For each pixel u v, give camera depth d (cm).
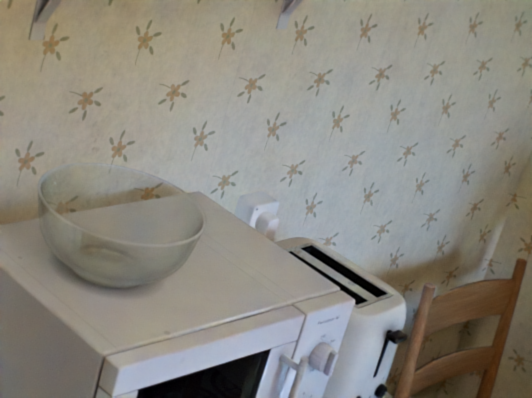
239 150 214.8
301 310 177.1
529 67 275.4
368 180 248.8
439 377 270.9
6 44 167.6
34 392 163.5
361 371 201.5
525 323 301.6
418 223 271.5
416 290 285.4
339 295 184.1
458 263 294.5
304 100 221.5
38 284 163.1
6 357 166.8
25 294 162.0
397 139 249.5
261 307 174.0
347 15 219.0
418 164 259.9
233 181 217.7
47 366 160.8
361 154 242.7
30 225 177.1
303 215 238.1
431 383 269.3
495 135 278.4
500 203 295.9
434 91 251.2
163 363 157.0
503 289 274.5
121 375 151.9
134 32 183.9
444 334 307.1
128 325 160.2
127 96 189.2
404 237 269.9
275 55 209.9
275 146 221.6
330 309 180.2
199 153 207.6
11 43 168.2
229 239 190.5
